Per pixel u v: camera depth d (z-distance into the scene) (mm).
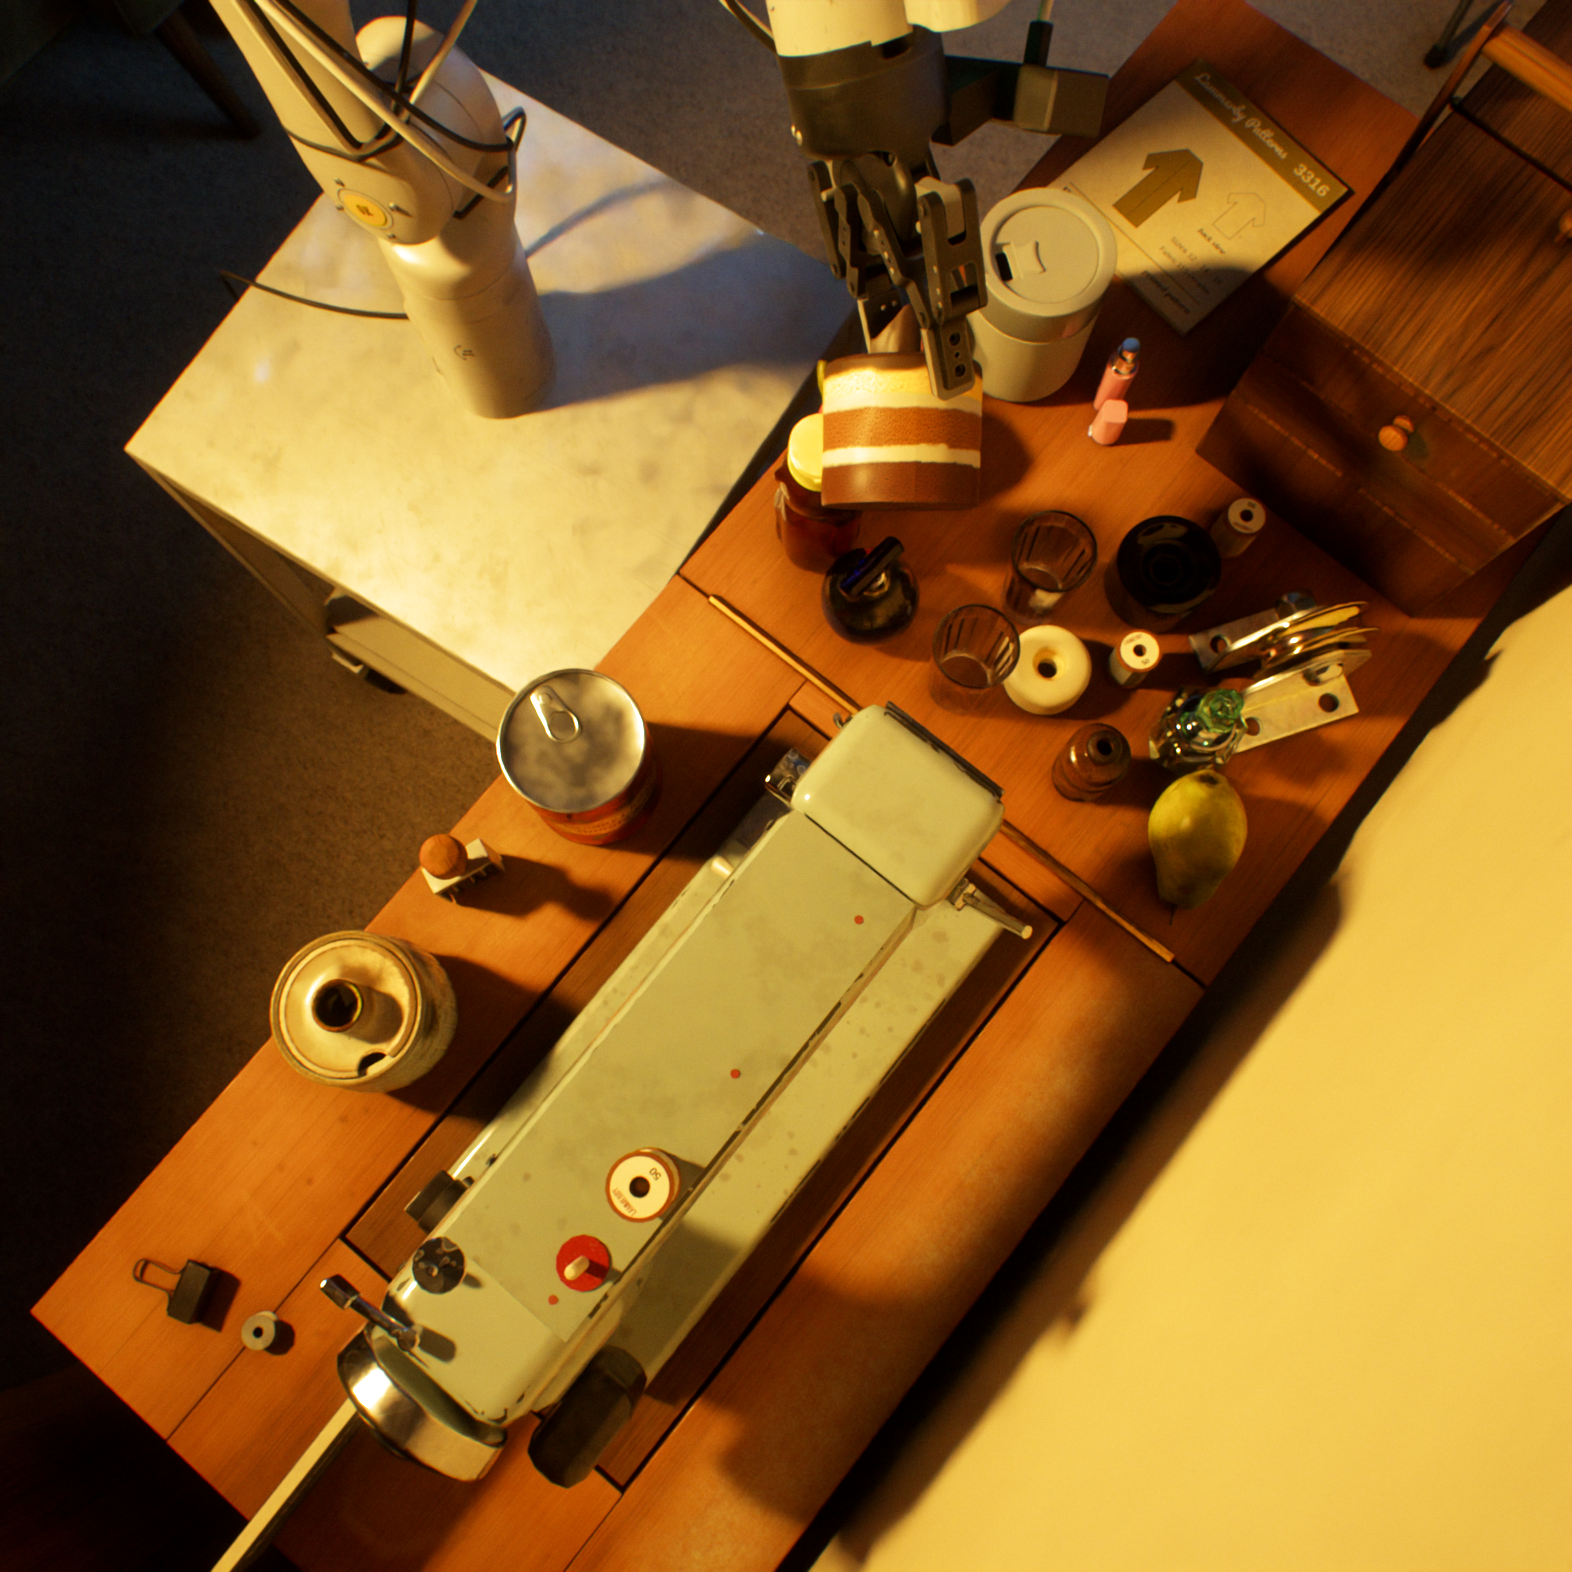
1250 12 1038
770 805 885
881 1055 854
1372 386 788
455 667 1495
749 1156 842
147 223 1849
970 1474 691
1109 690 930
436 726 1708
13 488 1772
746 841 881
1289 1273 523
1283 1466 426
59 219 1850
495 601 1076
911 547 951
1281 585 945
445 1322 601
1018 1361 755
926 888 640
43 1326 1565
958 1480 701
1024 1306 824
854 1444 833
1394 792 909
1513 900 588
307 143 780
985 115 660
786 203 1856
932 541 952
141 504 1768
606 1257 605
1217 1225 629
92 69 1897
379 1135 870
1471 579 946
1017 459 964
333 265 1135
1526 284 776
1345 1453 400
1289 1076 688
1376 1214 492
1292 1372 464
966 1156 867
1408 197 787
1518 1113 452
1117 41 1908
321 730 1707
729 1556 820
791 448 808
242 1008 1638
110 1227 858
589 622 1072
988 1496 645
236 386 1112
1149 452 965
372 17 1914
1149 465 963
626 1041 625
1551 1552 300
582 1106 619
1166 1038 882
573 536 1087
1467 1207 438
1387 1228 477
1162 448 966
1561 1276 368
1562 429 758
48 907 1662
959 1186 864
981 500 958
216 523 1224
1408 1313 424
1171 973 891
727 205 1855
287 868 1672
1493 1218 419
